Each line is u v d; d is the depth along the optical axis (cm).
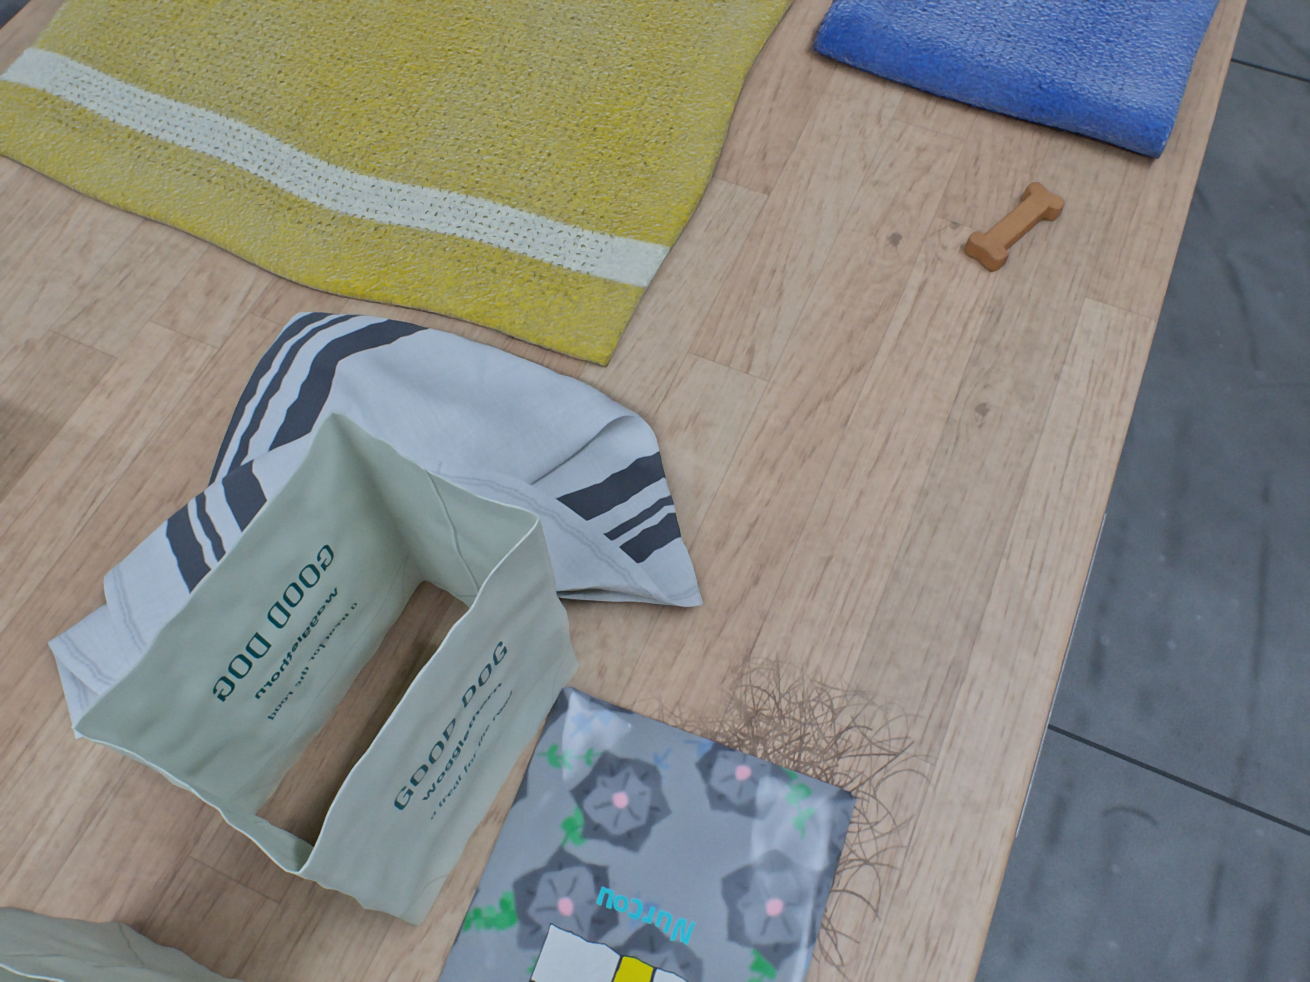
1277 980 116.9
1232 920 119.8
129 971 34.1
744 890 40.9
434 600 46.8
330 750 43.7
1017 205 57.0
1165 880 121.8
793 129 59.8
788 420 50.9
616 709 44.1
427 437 48.2
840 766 43.3
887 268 55.1
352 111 60.1
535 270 54.6
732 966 39.7
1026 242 55.9
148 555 45.9
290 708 39.9
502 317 53.2
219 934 40.5
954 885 41.1
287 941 40.4
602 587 44.7
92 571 47.5
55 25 63.4
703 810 42.3
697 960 39.8
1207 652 134.4
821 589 46.9
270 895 41.1
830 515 48.6
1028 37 60.2
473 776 39.7
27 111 60.2
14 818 42.6
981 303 54.0
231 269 55.4
